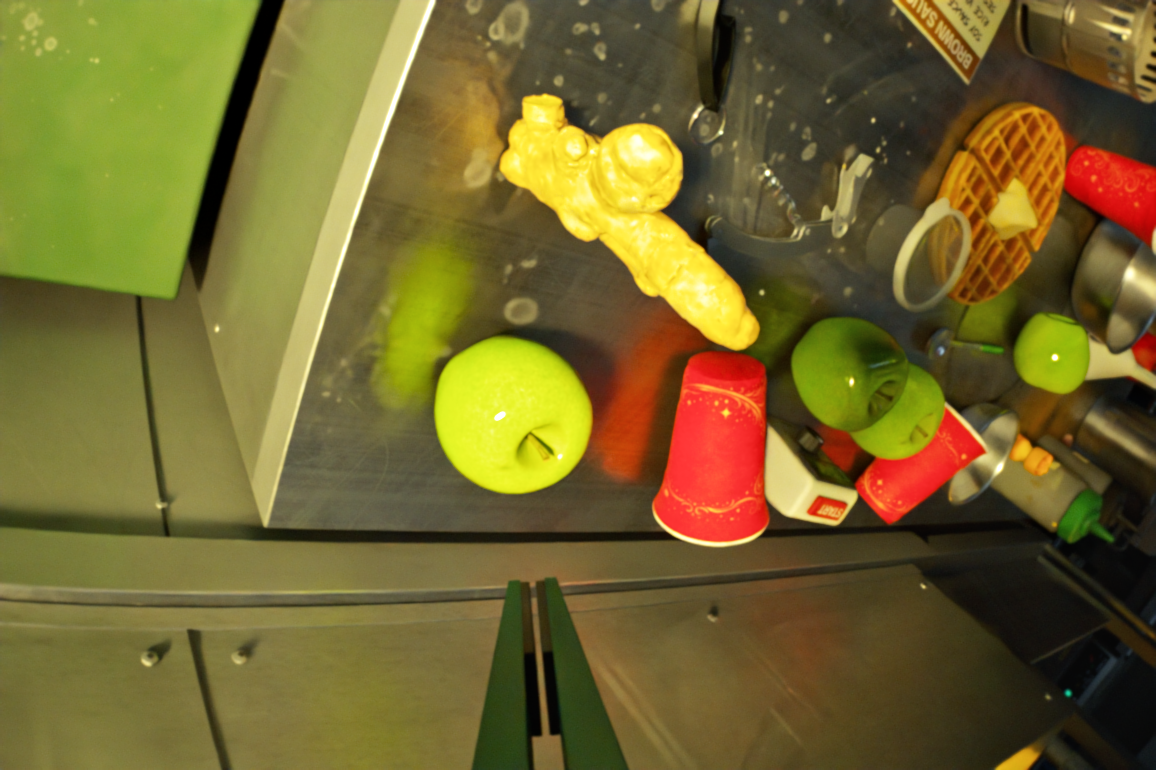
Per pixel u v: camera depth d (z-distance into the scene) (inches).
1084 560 143.51
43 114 17.71
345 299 14.47
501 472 14.92
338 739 12.95
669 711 17.28
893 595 27.62
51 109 17.77
